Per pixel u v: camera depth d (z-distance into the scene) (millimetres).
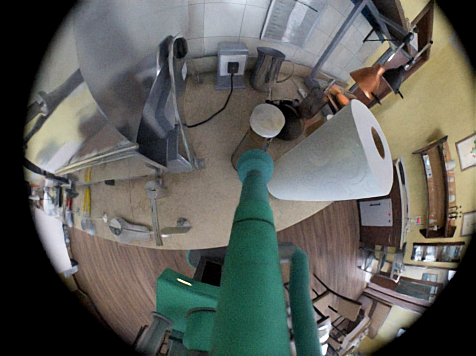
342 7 143
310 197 167
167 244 191
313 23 265
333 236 1121
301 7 197
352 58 433
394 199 698
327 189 121
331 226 1173
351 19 146
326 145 114
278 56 351
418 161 506
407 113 617
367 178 68
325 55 358
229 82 397
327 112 460
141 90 75
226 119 367
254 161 86
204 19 212
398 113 773
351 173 83
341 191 103
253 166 85
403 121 714
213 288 169
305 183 156
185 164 216
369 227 1010
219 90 406
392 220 645
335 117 111
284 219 297
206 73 430
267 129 138
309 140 157
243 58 301
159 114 129
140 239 154
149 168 121
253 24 281
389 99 866
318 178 128
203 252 623
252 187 61
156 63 93
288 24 284
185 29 165
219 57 281
